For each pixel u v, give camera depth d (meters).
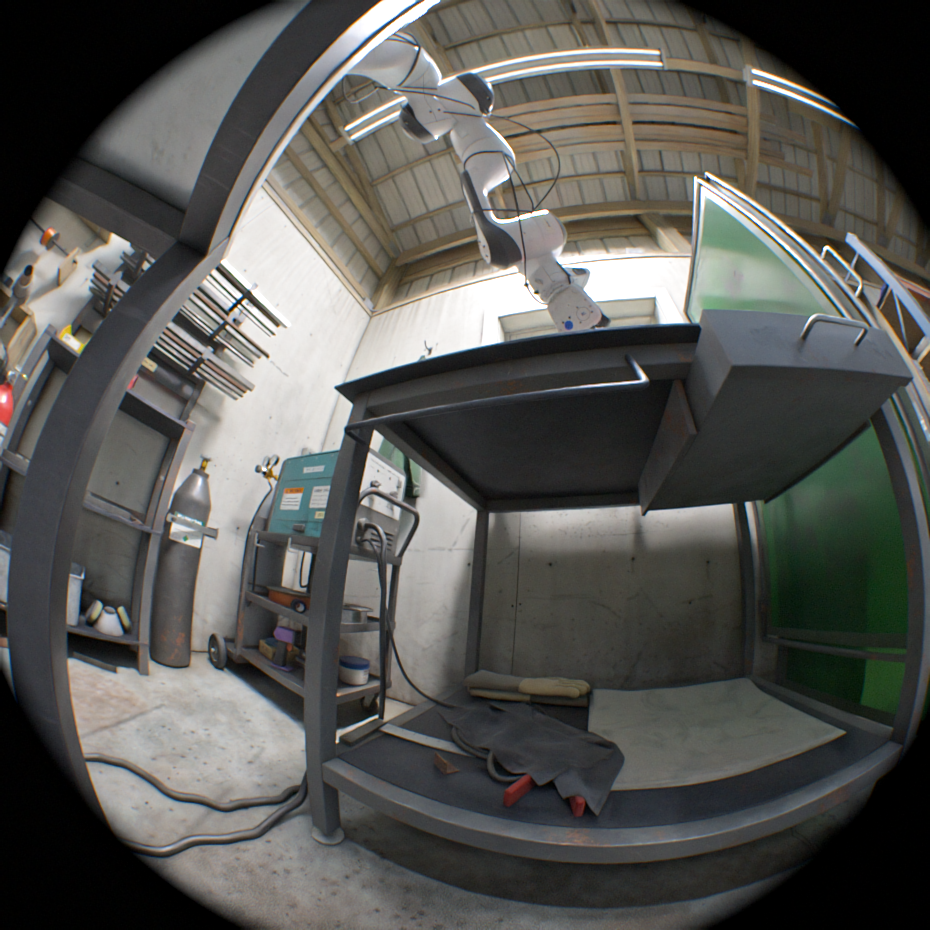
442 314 1.790
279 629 0.796
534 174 1.948
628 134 1.161
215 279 0.819
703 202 0.597
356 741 0.354
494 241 0.447
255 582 0.982
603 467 0.741
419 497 1.298
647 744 0.340
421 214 2.436
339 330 1.820
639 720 0.448
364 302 2.044
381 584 0.767
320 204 1.636
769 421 0.270
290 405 1.461
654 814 0.159
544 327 1.587
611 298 1.350
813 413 0.228
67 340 0.238
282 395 1.405
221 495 1.046
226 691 0.600
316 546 0.793
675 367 0.332
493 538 1.113
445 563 1.139
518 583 1.015
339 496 0.433
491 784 0.283
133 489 0.640
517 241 0.449
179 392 0.807
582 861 0.124
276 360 1.350
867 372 0.127
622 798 0.212
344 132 1.109
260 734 0.461
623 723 0.448
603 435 0.594
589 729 0.454
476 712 0.538
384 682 0.669
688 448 0.355
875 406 0.161
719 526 0.822
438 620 1.056
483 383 0.419
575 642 0.866
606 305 1.386
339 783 0.246
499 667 0.913
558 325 0.563
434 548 1.180
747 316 0.211
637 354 0.349
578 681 0.662
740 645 0.599
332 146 1.341
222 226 0.128
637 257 1.439
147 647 0.447
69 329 0.245
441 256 2.529
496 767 0.333
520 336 1.629
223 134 0.055
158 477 0.725
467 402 0.339
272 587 0.916
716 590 0.749
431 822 0.196
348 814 0.286
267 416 1.314
